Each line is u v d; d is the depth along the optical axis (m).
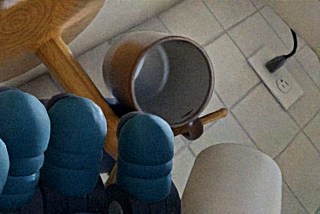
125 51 0.380
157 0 0.641
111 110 0.395
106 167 0.434
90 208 0.095
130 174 0.098
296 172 0.722
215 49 0.746
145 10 0.645
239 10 0.816
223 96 0.712
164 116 0.403
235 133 0.693
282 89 0.773
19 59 0.405
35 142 0.075
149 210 0.099
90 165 0.092
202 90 0.396
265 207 0.317
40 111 0.076
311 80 0.835
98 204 0.096
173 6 0.740
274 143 0.725
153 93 0.458
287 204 0.686
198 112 0.384
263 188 0.326
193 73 0.413
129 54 0.369
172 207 0.104
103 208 0.097
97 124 0.091
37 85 0.568
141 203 0.099
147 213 0.099
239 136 0.695
